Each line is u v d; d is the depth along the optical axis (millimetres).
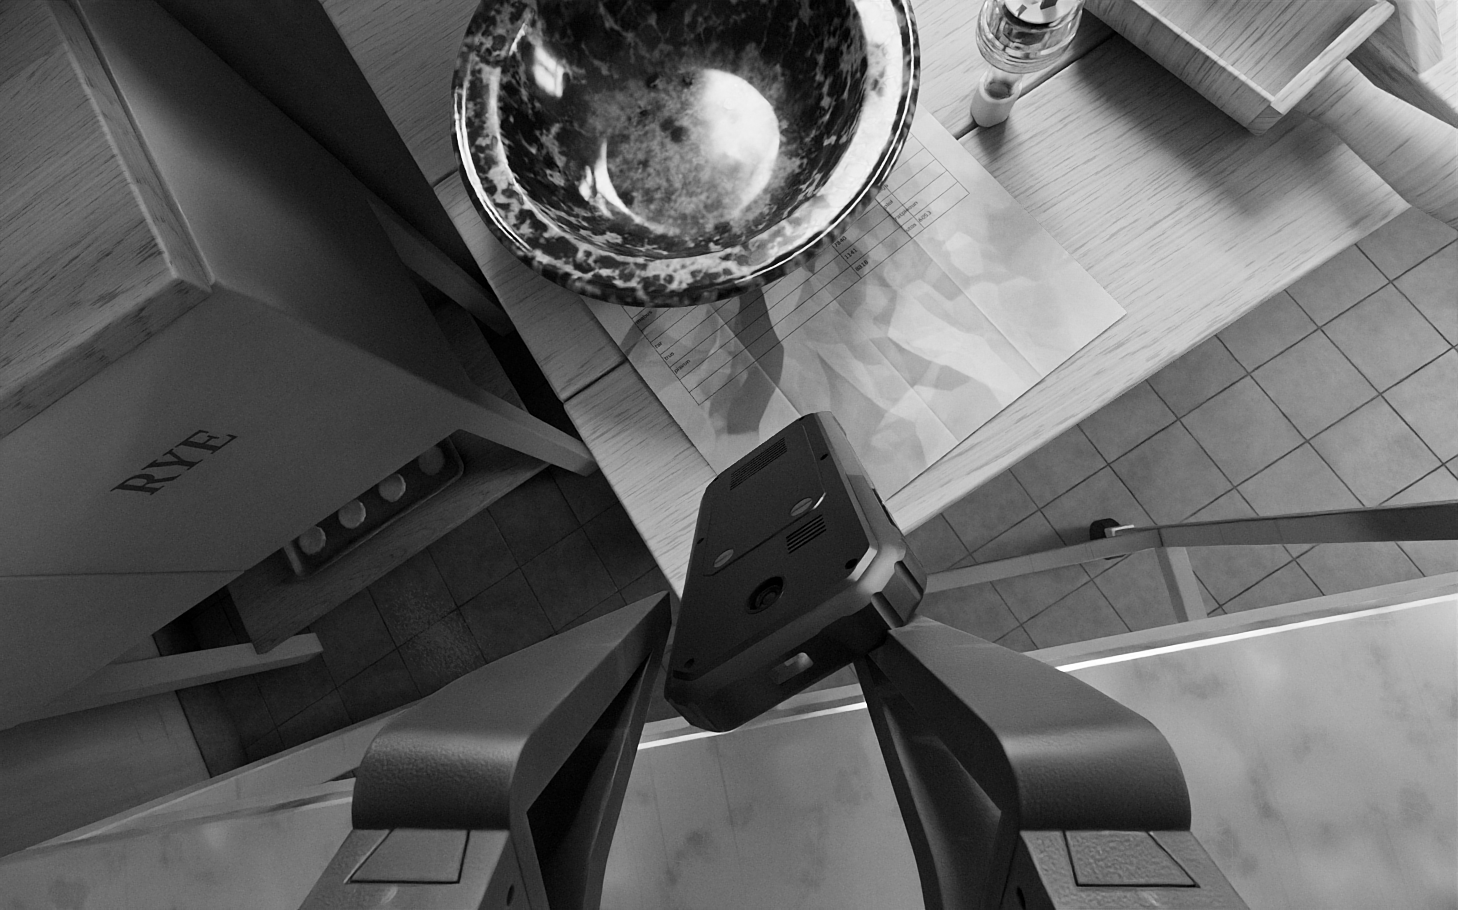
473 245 325
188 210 391
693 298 251
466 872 62
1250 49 282
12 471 410
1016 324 283
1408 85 262
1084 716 70
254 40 623
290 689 1150
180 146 429
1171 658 221
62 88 376
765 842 229
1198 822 213
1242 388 1019
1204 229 279
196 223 391
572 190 308
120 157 364
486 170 275
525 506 1144
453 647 1122
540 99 303
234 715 1156
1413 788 207
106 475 460
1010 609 1014
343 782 290
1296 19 271
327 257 546
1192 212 281
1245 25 281
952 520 1046
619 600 1097
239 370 445
